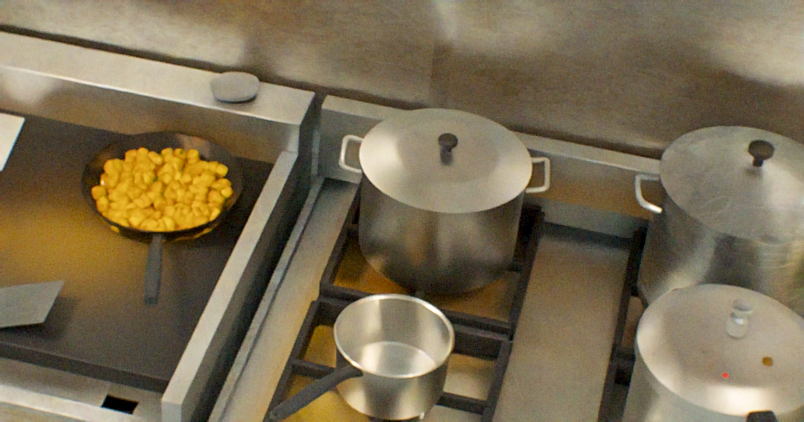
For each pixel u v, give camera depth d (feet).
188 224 8.911
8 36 9.780
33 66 9.562
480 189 8.543
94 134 9.601
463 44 9.207
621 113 9.239
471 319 8.693
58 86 9.540
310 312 8.642
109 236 8.917
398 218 8.567
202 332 8.256
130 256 8.805
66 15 9.698
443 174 8.586
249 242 8.810
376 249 8.813
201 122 9.461
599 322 9.022
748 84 8.948
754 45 8.801
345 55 9.426
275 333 8.771
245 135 9.445
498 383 8.340
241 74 9.488
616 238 9.587
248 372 8.534
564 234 9.580
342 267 9.214
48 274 8.645
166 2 9.487
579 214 9.490
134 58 9.696
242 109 9.384
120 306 8.502
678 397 7.404
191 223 8.913
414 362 8.369
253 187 9.330
